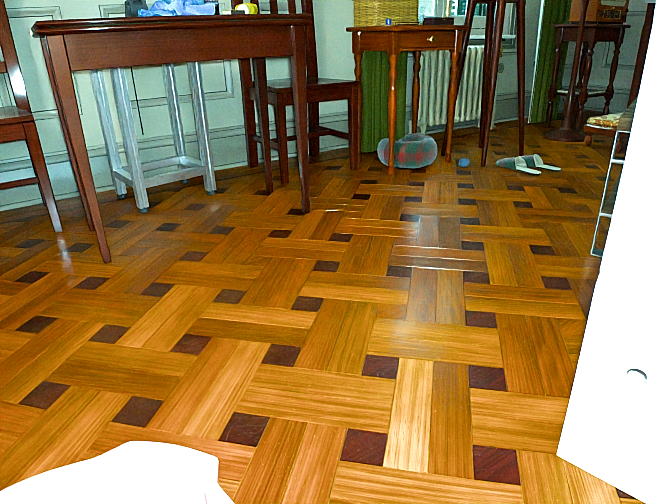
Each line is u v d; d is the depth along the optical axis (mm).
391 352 1088
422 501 737
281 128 2178
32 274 1488
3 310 1289
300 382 1002
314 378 1013
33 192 2124
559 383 975
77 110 1342
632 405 664
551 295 1298
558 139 3051
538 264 1470
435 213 1894
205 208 2014
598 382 691
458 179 2311
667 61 491
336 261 1523
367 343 1122
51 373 1039
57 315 1261
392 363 1052
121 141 2278
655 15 484
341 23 2698
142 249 1644
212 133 2500
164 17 1362
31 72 1974
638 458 690
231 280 1423
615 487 744
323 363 1058
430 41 2239
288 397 961
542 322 1180
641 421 664
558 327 1158
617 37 3161
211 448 844
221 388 989
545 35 3282
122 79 1758
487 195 2083
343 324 1197
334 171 2489
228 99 2497
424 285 1368
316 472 793
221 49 1514
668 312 578
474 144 3000
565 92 3318
